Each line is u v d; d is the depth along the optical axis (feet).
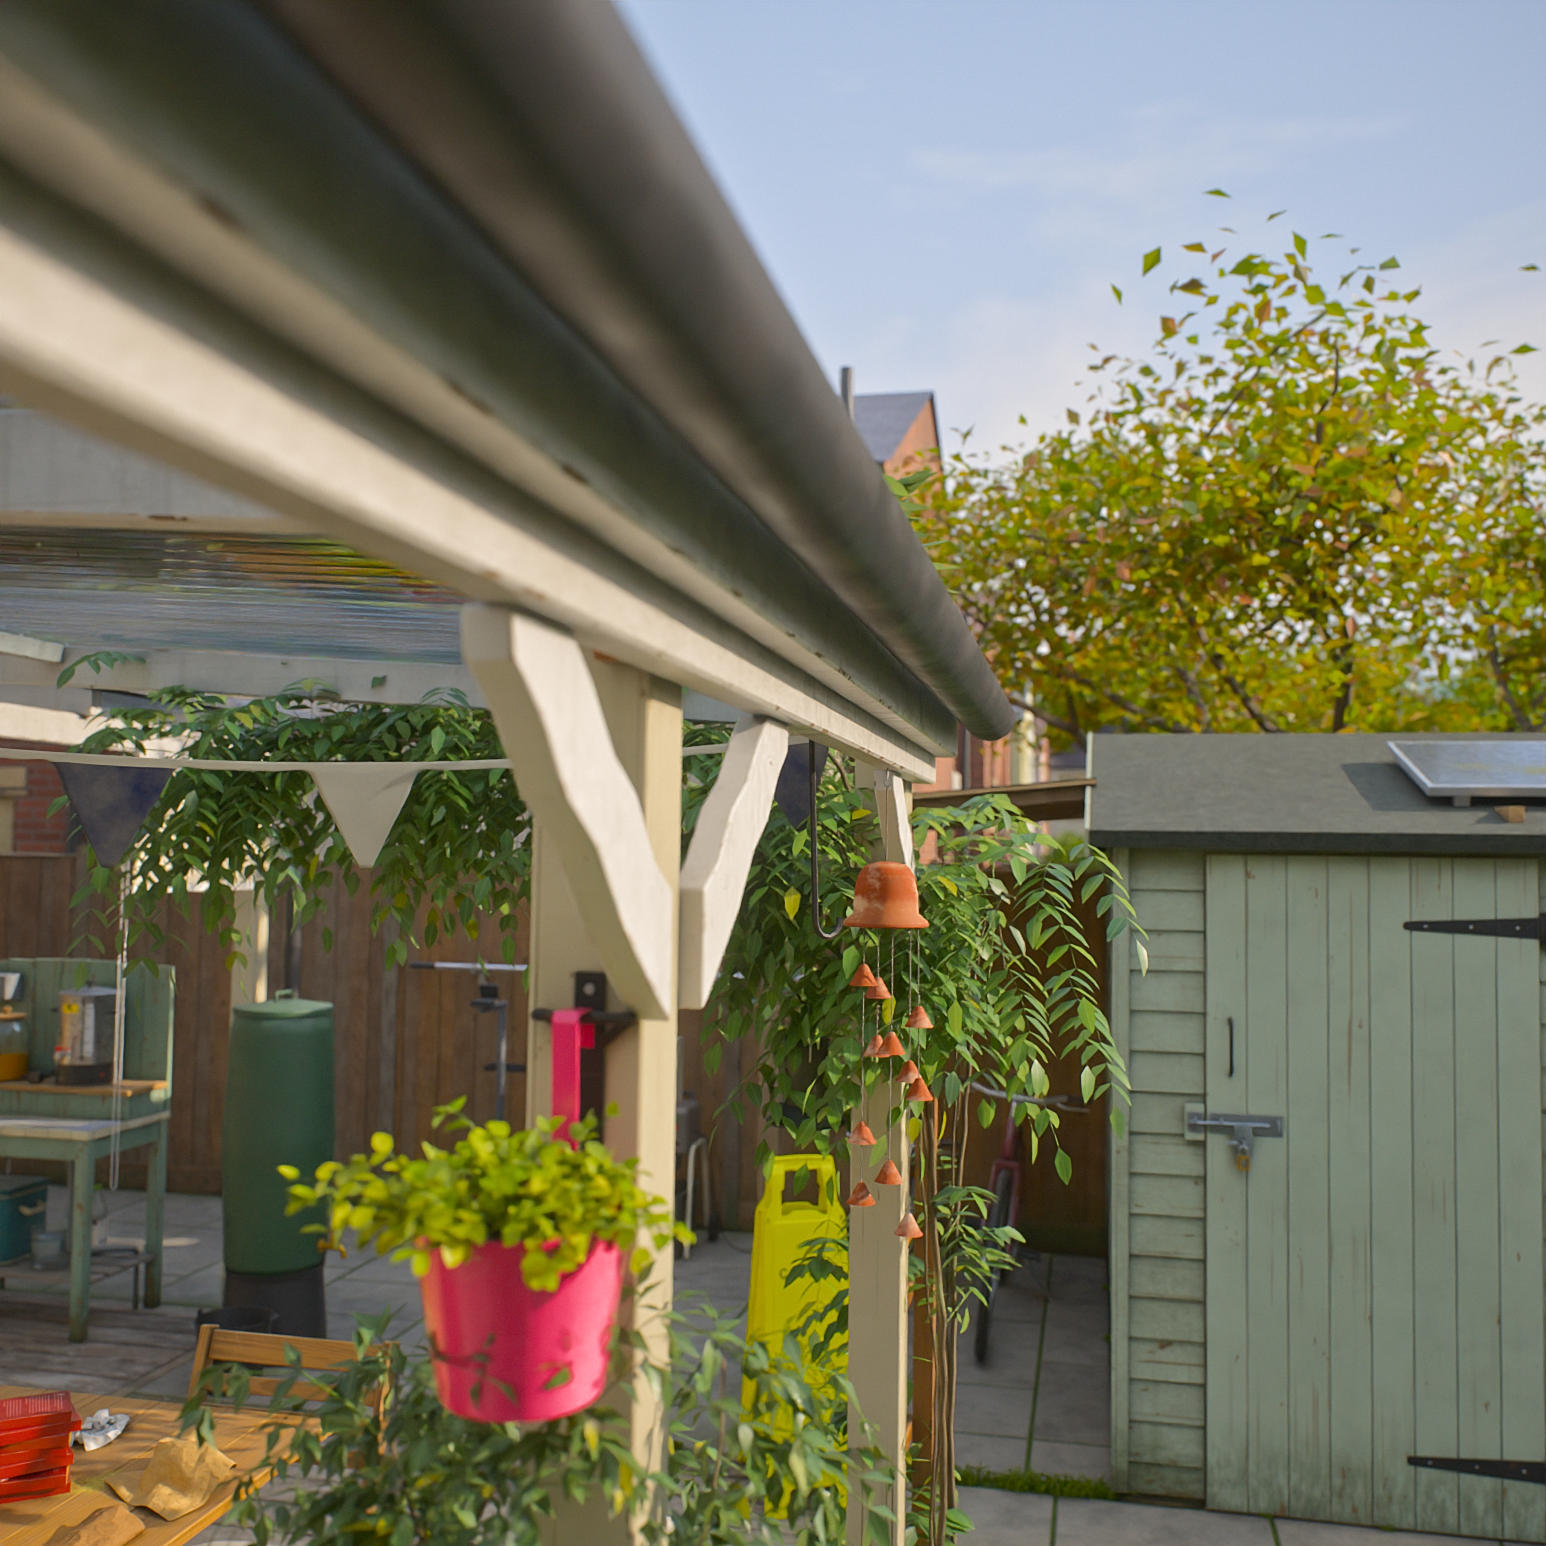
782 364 2.679
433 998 24.990
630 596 3.472
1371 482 20.783
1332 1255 13.619
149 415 1.728
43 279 1.539
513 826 10.444
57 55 1.346
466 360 2.218
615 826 3.604
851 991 9.914
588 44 1.643
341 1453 3.869
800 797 9.386
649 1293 4.160
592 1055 4.110
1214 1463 13.736
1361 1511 13.448
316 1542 3.754
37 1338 18.131
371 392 2.202
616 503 2.919
